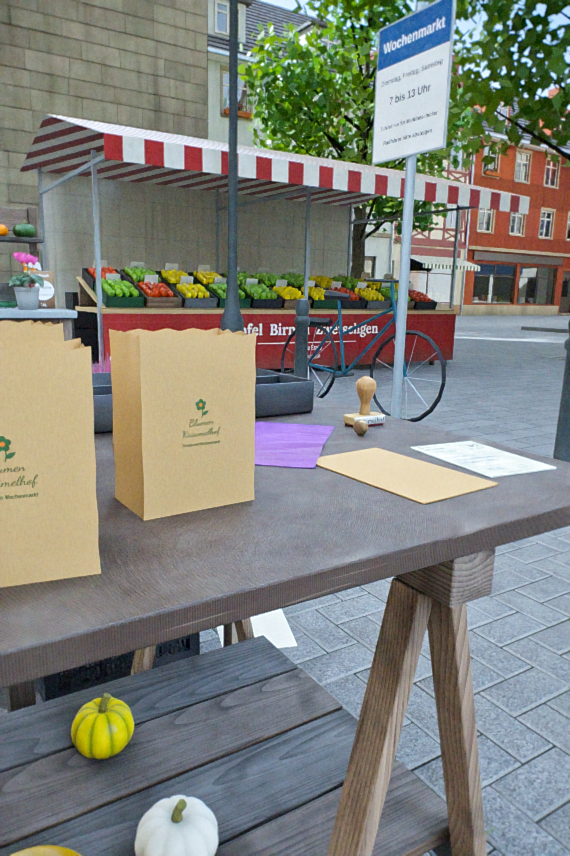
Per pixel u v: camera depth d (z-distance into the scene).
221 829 0.824
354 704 1.509
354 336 7.991
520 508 0.612
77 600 0.413
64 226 8.269
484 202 7.509
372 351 8.195
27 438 0.415
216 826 0.781
